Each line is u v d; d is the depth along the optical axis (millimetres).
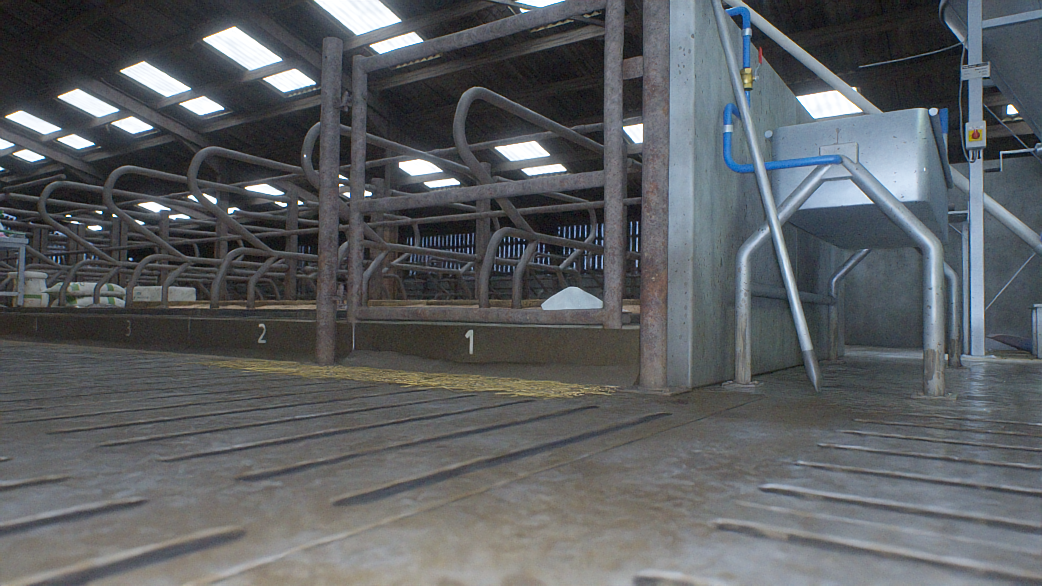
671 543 598
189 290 7186
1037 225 5218
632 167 4812
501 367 2244
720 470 893
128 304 5333
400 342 2542
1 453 935
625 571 530
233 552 560
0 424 1173
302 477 822
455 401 1583
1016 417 1446
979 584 514
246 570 530
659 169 1849
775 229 1883
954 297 3030
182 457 944
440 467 887
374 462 911
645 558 560
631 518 672
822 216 2216
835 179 1950
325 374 2182
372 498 760
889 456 1003
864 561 560
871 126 1991
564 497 747
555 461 934
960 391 1988
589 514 683
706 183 2026
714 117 2092
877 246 3061
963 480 857
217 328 3206
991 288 5366
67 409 1364
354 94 2548
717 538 614
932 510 726
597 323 1959
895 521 674
